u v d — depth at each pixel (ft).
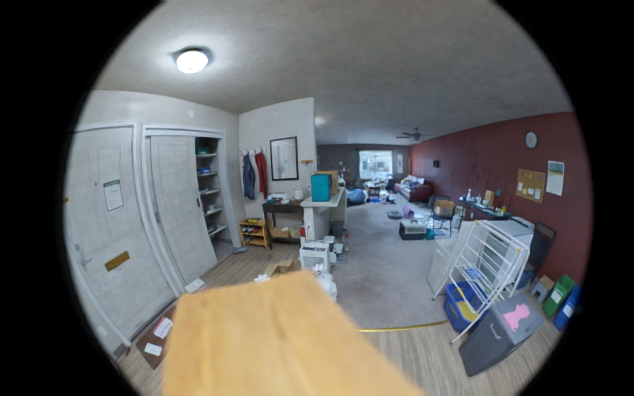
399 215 11.964
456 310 2.867
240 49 2.286
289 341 0.857
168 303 3.163
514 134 3.784
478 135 7.122
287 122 7.111
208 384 0.352
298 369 0.641
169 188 3.945
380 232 9.994
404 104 6.839
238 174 8.189
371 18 1.612
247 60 2.877
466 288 3.631
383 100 6.723
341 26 1.984
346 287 5.440
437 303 3.939
